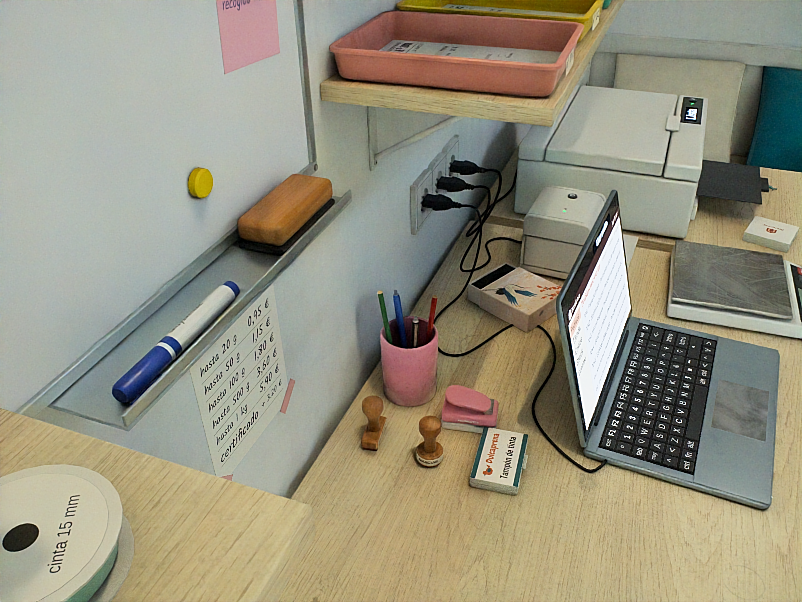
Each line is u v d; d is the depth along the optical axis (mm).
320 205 663
